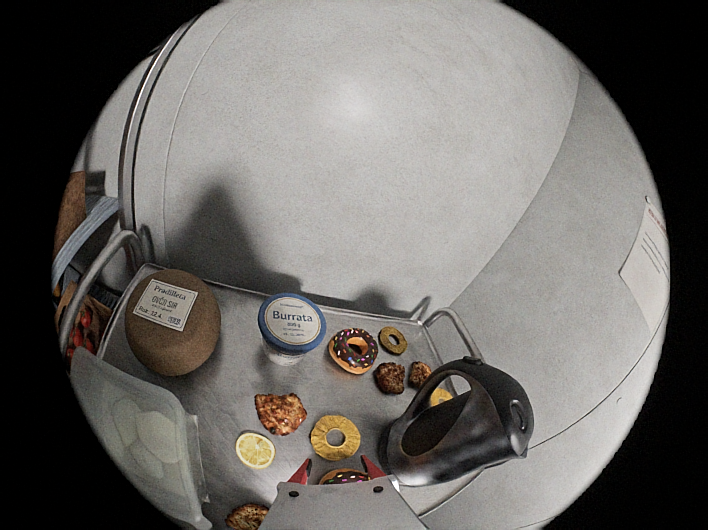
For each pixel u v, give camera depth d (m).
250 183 0.285
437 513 0.296
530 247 0.434
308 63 0.163
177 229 0.284
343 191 0.340
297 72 0.171
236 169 0.259
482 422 0.137
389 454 0.204
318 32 0.115
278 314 0.260
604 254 0.197
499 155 0.322
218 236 0.330
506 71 0.156
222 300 0.305
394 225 0.412
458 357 0.591
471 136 0.291
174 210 0.256
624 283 0.126
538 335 0.363
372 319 0.475
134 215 0.208
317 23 0.097
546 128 0.250
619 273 0.145
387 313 0.624
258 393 0.225
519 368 0.384
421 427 0.197
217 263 0.370
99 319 0.165
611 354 0.129
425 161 0.324
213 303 0.228
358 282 0.504
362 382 0.326
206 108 0.159
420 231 0.436
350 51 0.157
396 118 0.260
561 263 0.333
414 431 0.201
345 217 0.377
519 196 0.410
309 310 0.295
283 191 0.313
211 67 0.101
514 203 0.425
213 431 0.143
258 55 0.123
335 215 0.370
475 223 0.450
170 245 0.298
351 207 0.365
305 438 0.204
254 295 0.351
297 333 0.252
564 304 0.309
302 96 0.206
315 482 0.152
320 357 0.329
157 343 0.130
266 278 0.432
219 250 0.351
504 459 0.105
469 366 0.194
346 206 0.362
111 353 0.087
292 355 0.249
